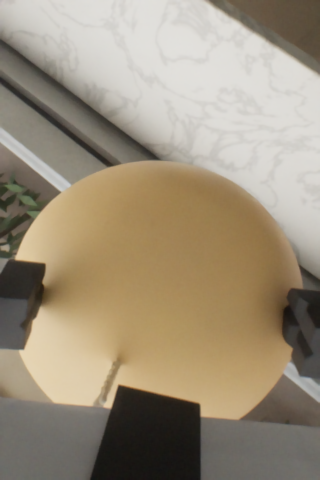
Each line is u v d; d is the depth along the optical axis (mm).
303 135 294
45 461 55
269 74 285
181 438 58
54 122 424
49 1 361
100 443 58
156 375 101
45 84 409
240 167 340
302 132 294
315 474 57
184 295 105
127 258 110
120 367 101
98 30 347
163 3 301
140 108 367
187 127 349
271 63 280
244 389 108
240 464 57
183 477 52
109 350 102
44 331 112
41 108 398
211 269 109
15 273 104
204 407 105
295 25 552
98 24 344
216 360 103
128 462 53
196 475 53
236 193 137
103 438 57
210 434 61
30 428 59
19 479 52
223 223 120
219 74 306
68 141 384
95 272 110
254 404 116
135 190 128
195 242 113
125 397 65
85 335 105
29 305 98
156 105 355
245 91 302
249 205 134
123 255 110
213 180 139
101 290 107
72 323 107
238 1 536
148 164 147
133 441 57
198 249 112
